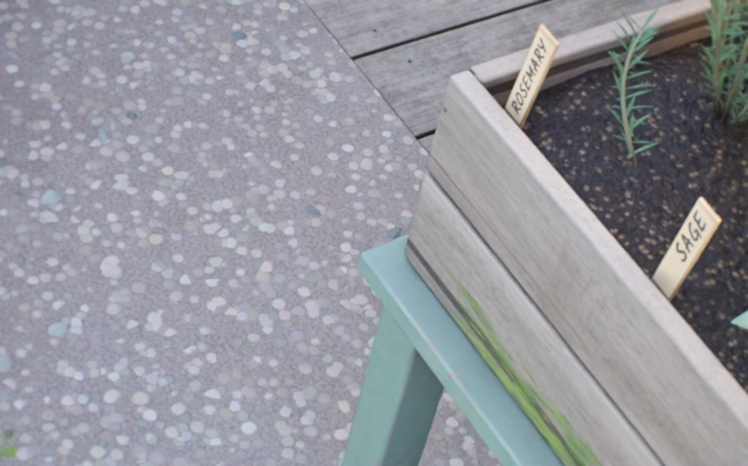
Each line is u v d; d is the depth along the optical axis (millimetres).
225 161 1712
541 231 935
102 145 1698
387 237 1676
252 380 1523
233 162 1713
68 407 1467
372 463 1207
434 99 1832
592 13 1989
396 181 1733
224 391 1509
